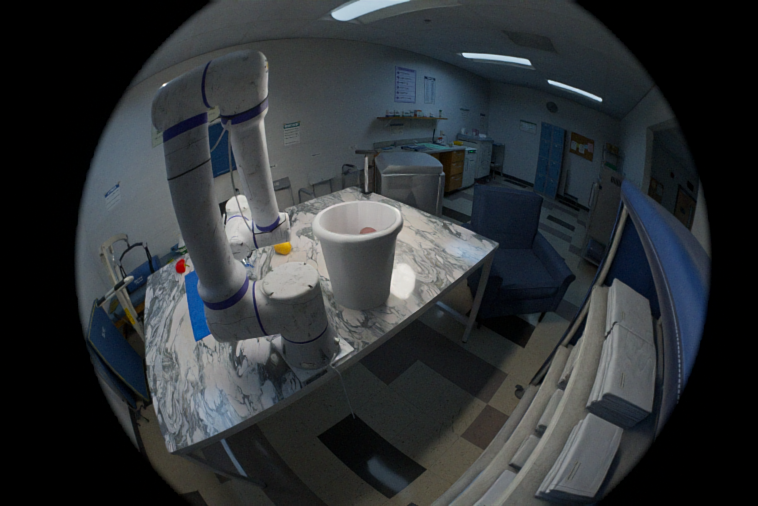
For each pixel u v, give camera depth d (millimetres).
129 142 895
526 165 5448
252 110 360
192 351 687
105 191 810
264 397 613
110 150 661
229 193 2272
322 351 737
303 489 843
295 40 1780
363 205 985
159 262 1570
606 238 2231
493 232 2093
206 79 231
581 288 2358
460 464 1045
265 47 1591
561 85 2781
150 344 630
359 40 2298
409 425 1311
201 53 1014
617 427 246
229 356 715
